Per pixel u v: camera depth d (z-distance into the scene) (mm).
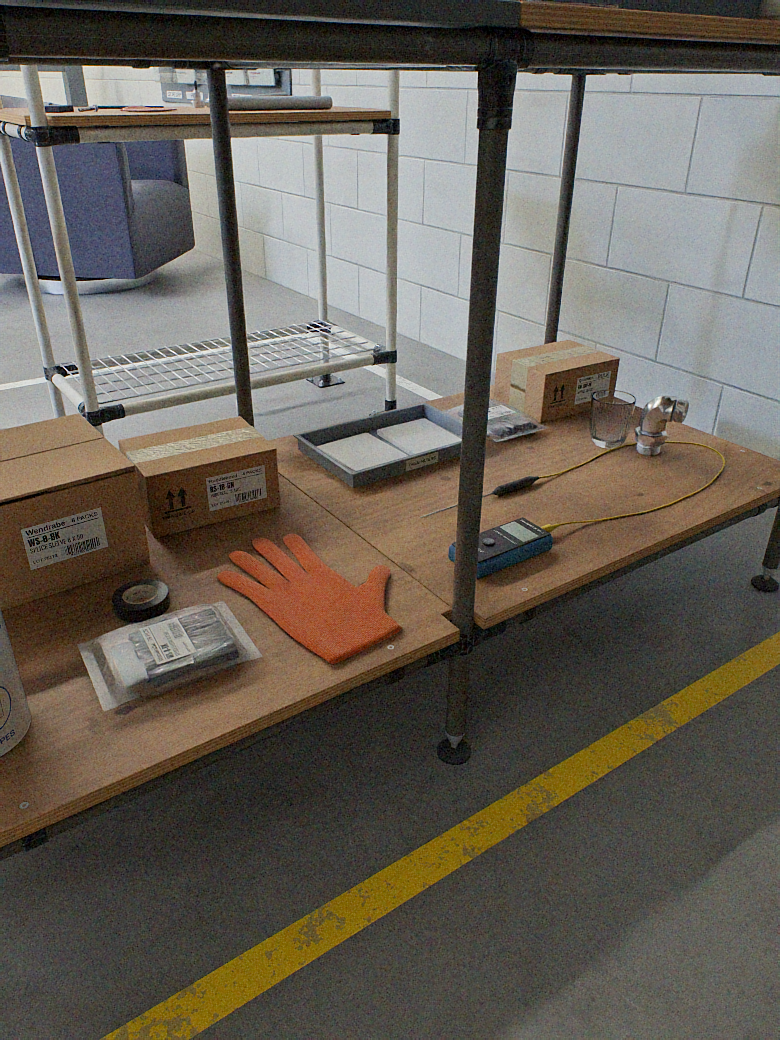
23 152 3103
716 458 1442
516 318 2427
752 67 894
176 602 1033
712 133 1757
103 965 855
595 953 872
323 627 977
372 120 1834
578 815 1035
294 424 2187
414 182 2651
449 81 2387
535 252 2288
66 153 3087
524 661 1307
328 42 605
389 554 1141
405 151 2646
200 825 1015
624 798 1060
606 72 1483
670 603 1456
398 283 2881
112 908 913
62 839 995
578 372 1577
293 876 952
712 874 960
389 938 885
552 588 1069
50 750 805
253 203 3641
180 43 548
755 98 1660
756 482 1357
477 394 852
